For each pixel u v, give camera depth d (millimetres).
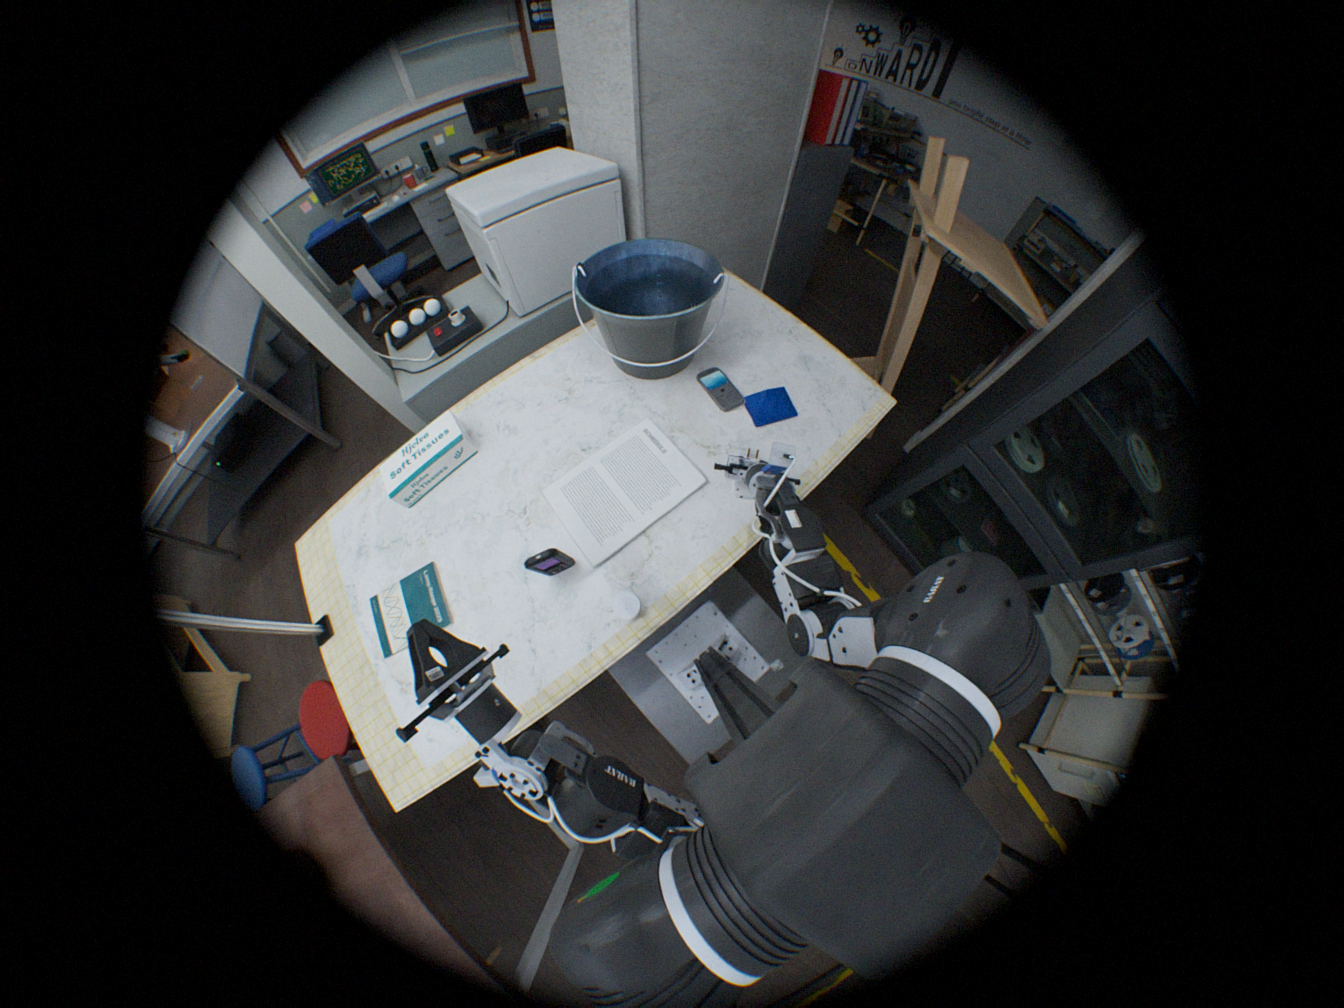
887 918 65
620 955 78
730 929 84
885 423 1645
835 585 389
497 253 685
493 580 605
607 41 402
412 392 799
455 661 284
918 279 806
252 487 1173
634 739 1085
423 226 1732
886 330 1350
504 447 716
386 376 771
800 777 125
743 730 289
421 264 2278
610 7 320
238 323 848
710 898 98
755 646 804
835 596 406
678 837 223
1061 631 998
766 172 941
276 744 852
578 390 778
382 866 330
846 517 1437
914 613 184
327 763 407
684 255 681
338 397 1688
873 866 77
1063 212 1271
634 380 790
